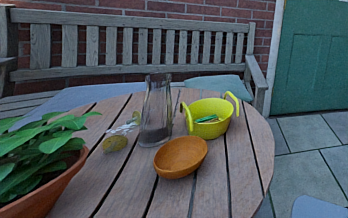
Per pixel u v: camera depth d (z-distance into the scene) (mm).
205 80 1513
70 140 509
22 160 503
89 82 1552
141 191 580
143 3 1531
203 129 720
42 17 1363
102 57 1535
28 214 518
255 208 561
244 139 770
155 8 1561
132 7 1516
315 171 1595
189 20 1601
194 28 1618
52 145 475
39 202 518
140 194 574
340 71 2274
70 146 545
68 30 1402
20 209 497
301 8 1936
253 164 679
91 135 730
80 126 504
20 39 1419
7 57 1360
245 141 762
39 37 1379
